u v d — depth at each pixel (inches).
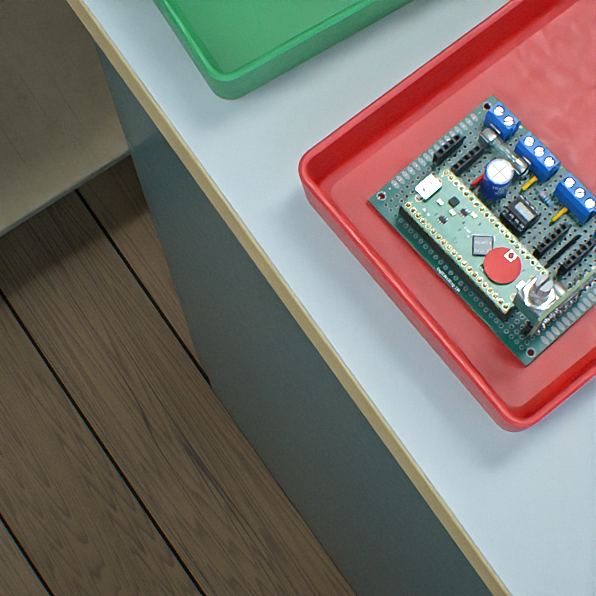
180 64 22.34
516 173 21.33
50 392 57.35
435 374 21.17
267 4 22.39
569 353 21.06
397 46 22.37
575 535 20.60
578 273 21.21
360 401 21.76
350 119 20.95
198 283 36.51
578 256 20.92
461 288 21.18
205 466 56.60
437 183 20.95
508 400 20.91
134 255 58.62
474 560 21.22
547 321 20.63
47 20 50.99
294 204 21.79
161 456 56.71
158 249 58.67
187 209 29.77
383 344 21.28
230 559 55.75
